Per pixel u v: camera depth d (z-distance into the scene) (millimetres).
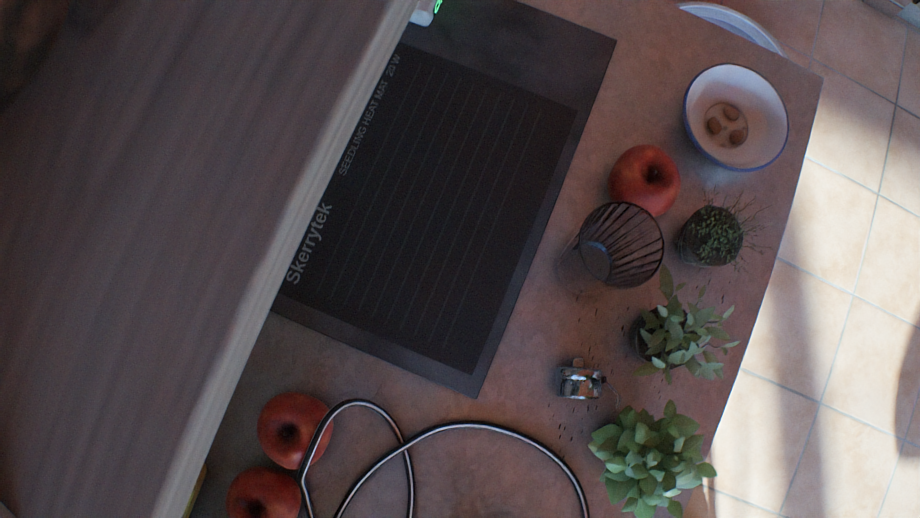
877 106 1560
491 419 578
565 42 627
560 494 567
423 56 624
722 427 1442
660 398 578
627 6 638
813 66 1578
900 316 1473
